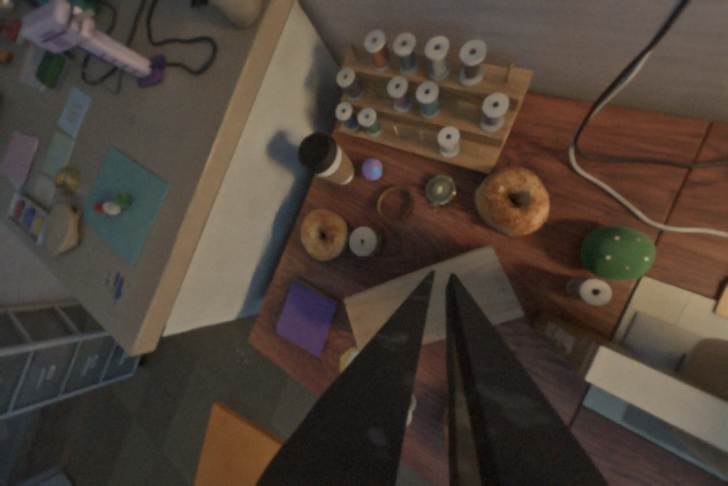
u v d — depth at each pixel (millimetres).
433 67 347
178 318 446
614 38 291
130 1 519
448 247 405
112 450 1710
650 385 169
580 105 365
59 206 491
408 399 53
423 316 72
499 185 358
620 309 325
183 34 444
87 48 396
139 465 1608
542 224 365
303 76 481
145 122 454
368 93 439
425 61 377
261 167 477
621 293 326
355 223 466
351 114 435
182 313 449
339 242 439
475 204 399
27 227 557
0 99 702
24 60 674
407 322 70
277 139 484
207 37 412
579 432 326
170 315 431
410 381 56
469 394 60
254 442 442
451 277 86
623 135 344
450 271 317
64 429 1919
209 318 509
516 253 372
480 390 55
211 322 518
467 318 71
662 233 319
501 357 61
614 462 311
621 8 261
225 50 401
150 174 429
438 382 389
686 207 314
